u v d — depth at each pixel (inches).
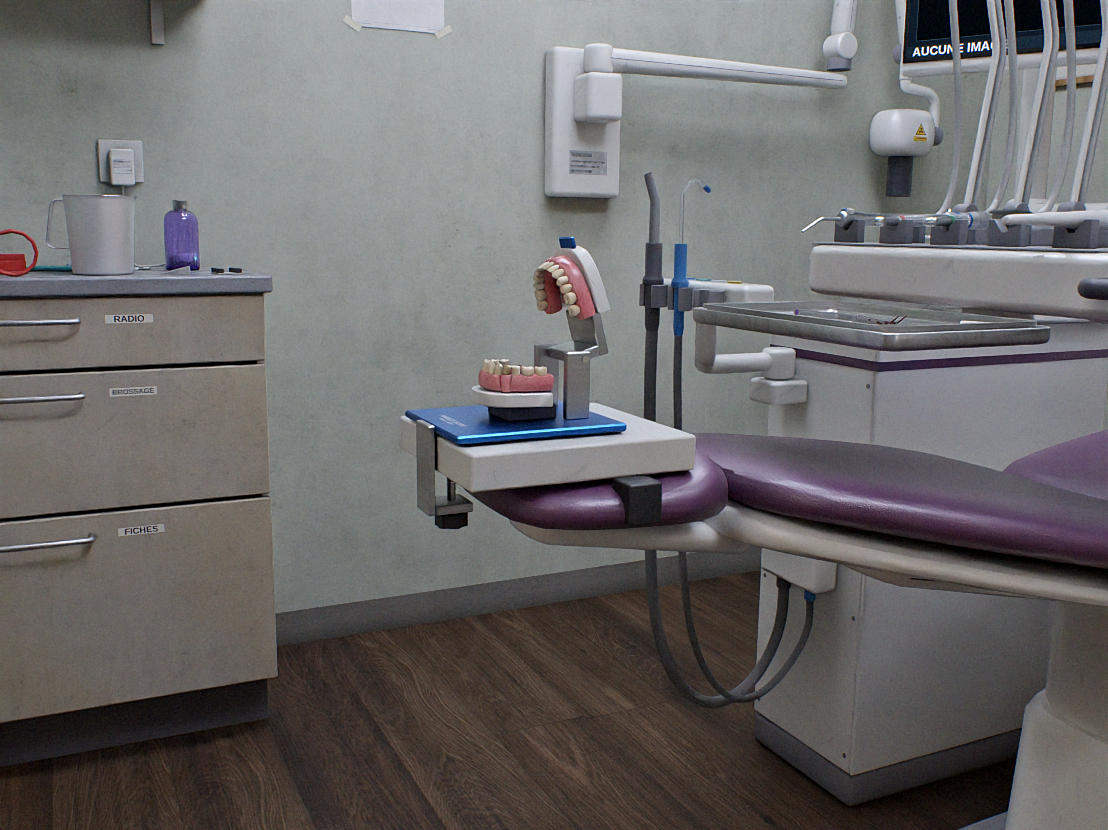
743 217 107.58
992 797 69.31
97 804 67.18
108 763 72.37
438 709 81.35
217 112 83.90
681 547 36.63
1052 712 54.95
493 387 33.61
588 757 74.20
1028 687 73.66
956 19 51.08
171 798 68.06
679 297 58.81
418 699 83.04
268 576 74.97
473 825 65.51
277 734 76.95
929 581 41.29
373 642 94.36
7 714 68.71
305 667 88.78
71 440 67.82
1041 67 50.00
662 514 32.60
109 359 68.05
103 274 68.92
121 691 71.72
